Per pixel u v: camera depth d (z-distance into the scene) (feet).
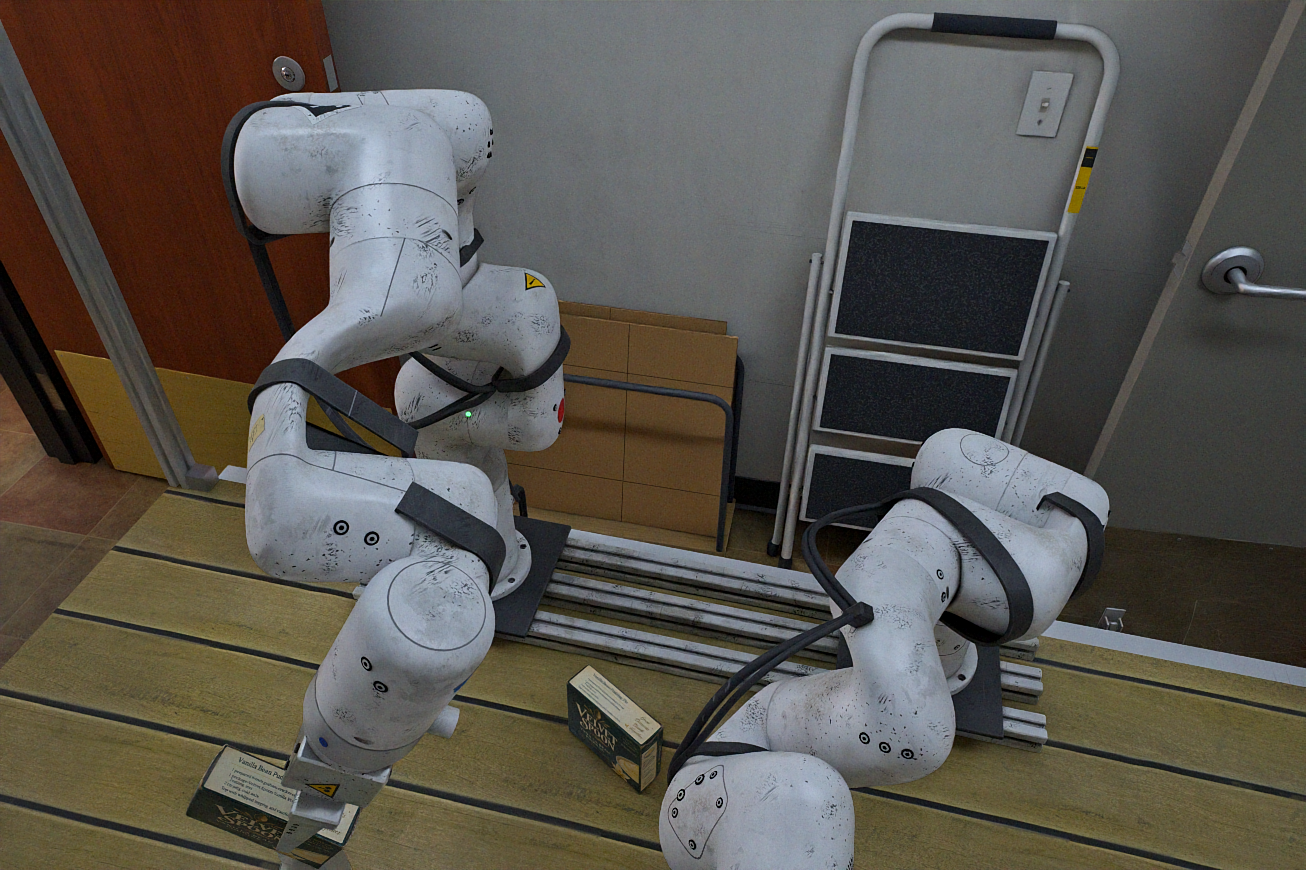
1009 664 3.486
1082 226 5.902
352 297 1.860
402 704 1.637
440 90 2.449
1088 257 6.025
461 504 1.787
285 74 5.336
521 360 2.883
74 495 8.097
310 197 2.034
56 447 8.261
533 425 3.045
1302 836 3.117
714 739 2.296
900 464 6.716
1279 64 4.195
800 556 7.656
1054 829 3.117
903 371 6.319
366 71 6.231
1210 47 5.124
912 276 5.955
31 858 3.015
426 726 1.777
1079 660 3.623
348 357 1.909
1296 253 4.746
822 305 6.257
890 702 2.069
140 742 3.319
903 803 3.176
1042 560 2.433
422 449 3.194
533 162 6.404
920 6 5.281
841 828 1.900
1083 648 3.666
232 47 5.333
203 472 4.229
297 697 3.459
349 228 1.956
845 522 7.035
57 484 8.196
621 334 7.003
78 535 7.749
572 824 3.107
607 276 6.878
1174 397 5.398
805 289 6.602
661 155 6.176
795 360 7.013
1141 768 3.288
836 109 5.745
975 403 6.326
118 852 3.029
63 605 3.770
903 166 5.888
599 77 5.924
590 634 3.564
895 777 2.123
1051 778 3.253
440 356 3.008
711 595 3.816
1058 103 5.445
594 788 3.202
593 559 3.851
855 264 5.991
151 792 3.181
